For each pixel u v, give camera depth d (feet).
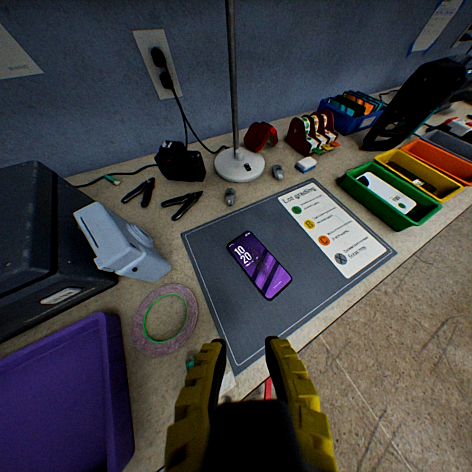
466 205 1.307
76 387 0.668
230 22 0.752
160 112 1.380
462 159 1.421
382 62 2.233
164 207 1.209
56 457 0.571
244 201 1.264
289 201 1.264
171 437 0.186
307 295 0.890
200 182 1.366
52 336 0.664
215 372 0.291
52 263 0.597
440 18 2.133
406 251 1.066
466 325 3.389
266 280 0.901
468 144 1.548
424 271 4.006
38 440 0.591
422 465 2.382
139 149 1.526
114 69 1.064
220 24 1.148
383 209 1.146
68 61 0.951
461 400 2.769
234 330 0.793
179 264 0.975
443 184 1.291
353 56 1.919
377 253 1.041
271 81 1.655
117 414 0.585
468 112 2.294
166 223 1.132
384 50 2.085
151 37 1.028
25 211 0.622
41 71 0.929
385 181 1.319
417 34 2.156
